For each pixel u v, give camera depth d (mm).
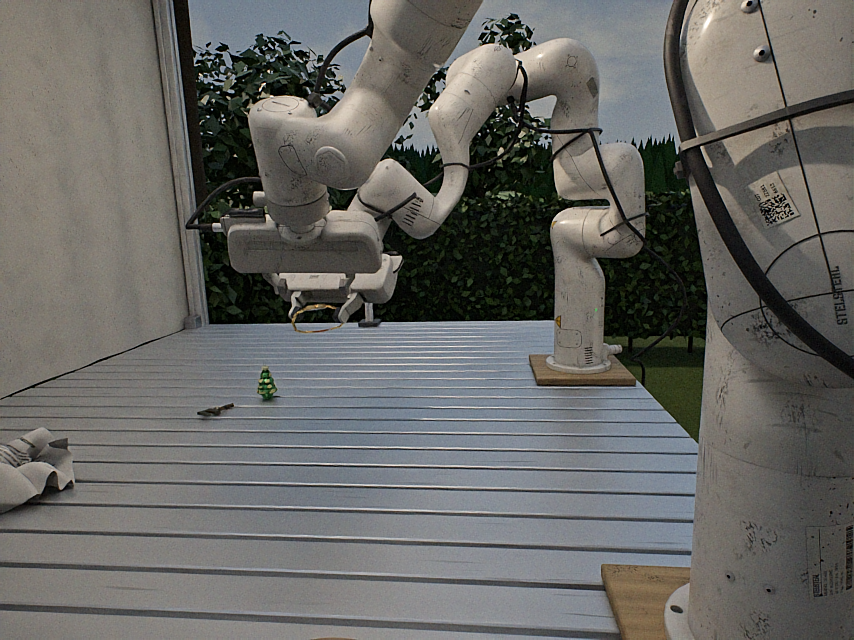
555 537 533
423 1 439
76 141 1244
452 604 446
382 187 820
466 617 431
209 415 882
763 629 327
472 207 3994
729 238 224
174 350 1382
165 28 1531
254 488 650
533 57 898
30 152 1115
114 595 471
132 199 1438
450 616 432
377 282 771
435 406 911
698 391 3307
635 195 919
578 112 928
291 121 558
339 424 845
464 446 749
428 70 556
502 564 494
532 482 643
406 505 600
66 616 448
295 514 590
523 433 788
